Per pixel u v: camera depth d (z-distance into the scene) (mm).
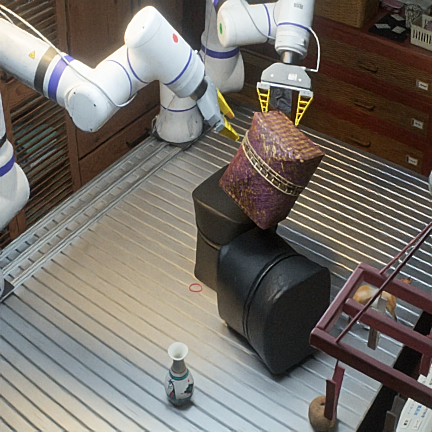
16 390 1814
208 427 1727
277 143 1716
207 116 1621
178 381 1729
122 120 3488
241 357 1911
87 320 2011
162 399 1794
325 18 3170
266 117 1768
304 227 2367
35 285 2121
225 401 1792
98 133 3355
